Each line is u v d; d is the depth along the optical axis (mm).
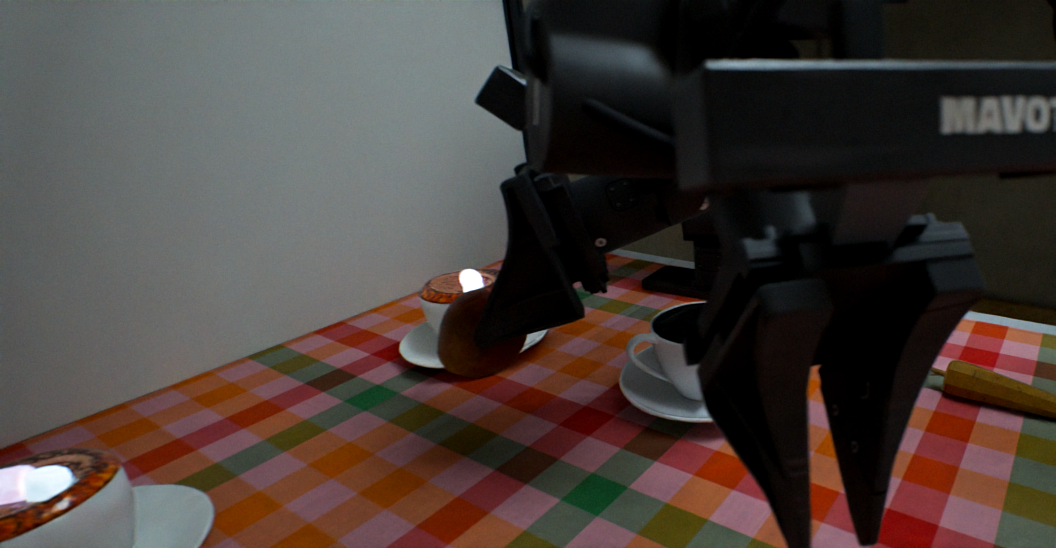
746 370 241
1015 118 144
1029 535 390
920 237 203
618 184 416
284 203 651
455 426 519
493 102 347
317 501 436
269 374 611
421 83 759
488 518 416
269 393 576
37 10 477
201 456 488
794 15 217
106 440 512
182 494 421
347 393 573
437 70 774
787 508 232
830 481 443
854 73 131
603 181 419
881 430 223
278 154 638
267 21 608
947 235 205
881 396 221
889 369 215
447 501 433
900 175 138
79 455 361
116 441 511
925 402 535
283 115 635
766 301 174
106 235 535
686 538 396
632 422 518
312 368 620
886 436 223
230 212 611
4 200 480
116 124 528
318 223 685
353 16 676
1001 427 498
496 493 440
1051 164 150
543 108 218
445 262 837
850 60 142
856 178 135
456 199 833
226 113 593
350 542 399
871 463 232
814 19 221
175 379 597
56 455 363
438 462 474
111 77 520
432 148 788
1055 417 500
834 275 186
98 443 509
